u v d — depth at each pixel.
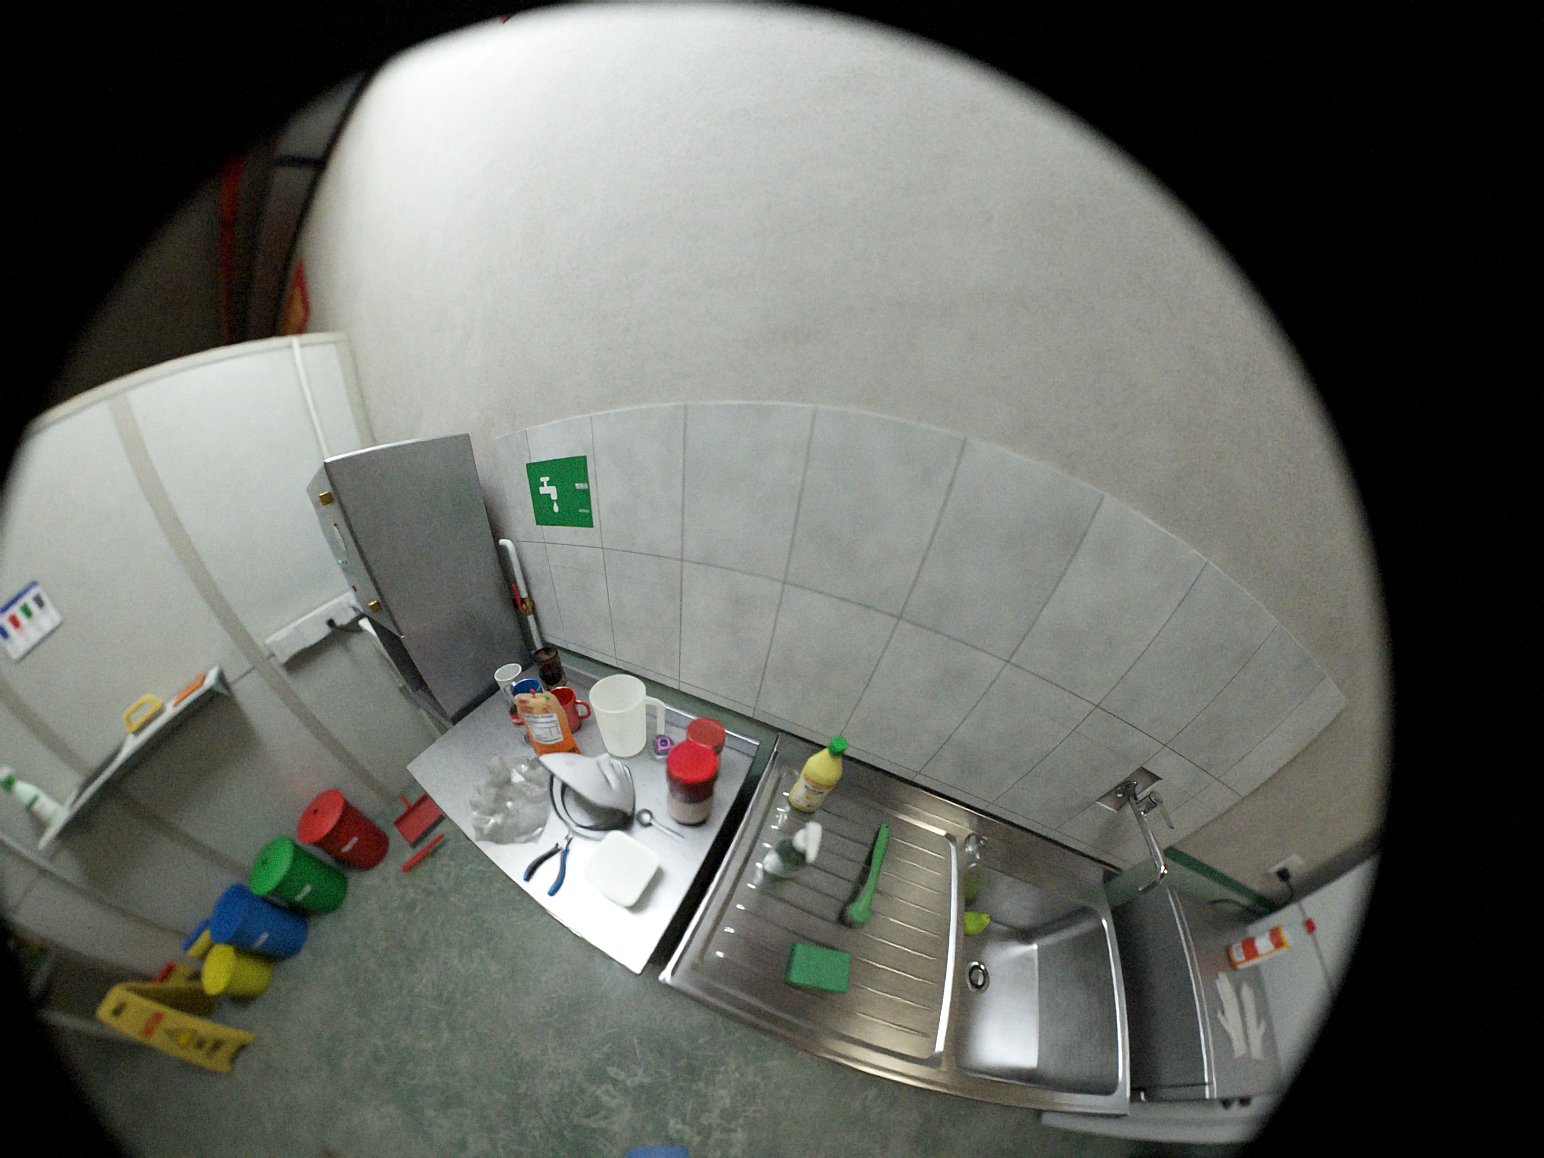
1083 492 0.177
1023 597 0.292
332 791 0.977
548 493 0.580
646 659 0.770
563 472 0.529
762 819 0.606
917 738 0.520
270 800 0.766
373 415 0.641
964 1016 0.415
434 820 1.333
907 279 0.142
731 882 0.513
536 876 0.504
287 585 0.675
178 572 0.315
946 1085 0.230
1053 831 0.433
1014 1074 0.284
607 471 0.491
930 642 0.410
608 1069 0.703
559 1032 0.777
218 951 0.455
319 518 0.480
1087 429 0.138
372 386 0.551
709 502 0.454
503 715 0.801
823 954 0.398
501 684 0.773
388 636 0.808
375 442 0.732
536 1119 0.549
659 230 0.184
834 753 0.493
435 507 0.527
